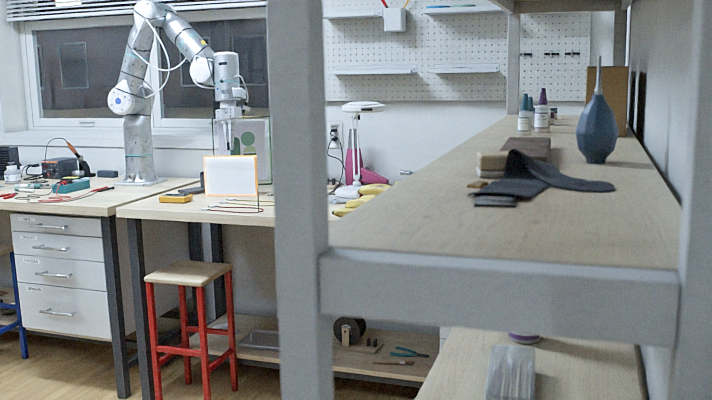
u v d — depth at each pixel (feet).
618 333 1.453
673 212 2.049
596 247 1.674
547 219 1.990
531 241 1.745
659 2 3.459
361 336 9.693
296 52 1.561
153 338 8.584
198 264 8.946
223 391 9.223
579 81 8.542
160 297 9.932
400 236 1.823
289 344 1.702
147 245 9.586
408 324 9.944
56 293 9.074
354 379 9.525
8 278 12.297
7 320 10.500
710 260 1.357
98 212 8.488
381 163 9.644
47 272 9.060
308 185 1.609
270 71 1.589
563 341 3.747
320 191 1.654
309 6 1.543
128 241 8.541
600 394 3.127
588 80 4.195
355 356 9.019
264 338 9.654
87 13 11.025
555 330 1.496
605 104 3.043
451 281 1.553
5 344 10.901
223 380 9.555
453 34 8.937
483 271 1.525
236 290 10.775
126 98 9.585
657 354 2.939
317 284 1.660
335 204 8.350
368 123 9.602
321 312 1.673
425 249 1.689
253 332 9.623
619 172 2.828
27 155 11.652
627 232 1.816
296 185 1.619
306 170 1.604
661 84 3.252
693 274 1.372
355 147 9.388
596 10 5.902
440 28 8.977
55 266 8.997
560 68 8.587
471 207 2.180
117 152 11.039
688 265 1.372
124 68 9.559
